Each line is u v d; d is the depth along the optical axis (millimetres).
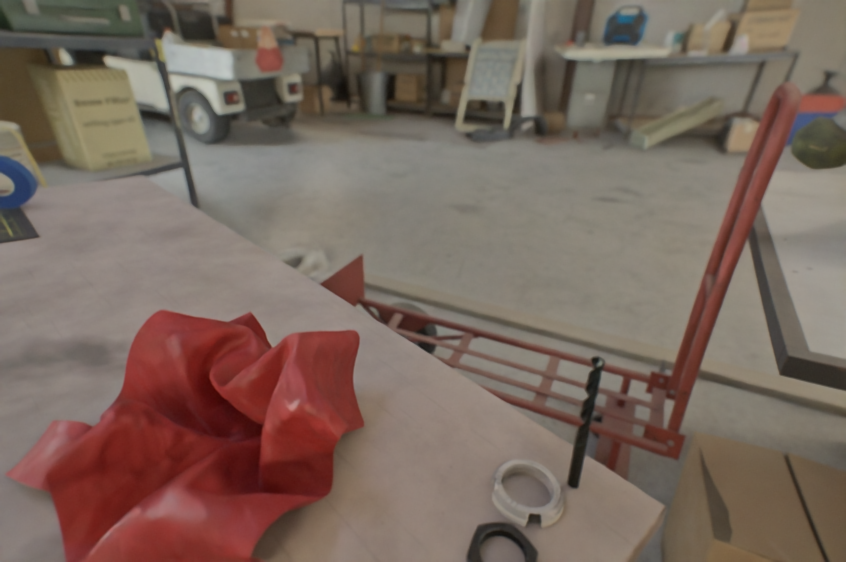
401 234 3062
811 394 1781
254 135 5349
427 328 1781
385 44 6610
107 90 2048
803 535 939
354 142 5224
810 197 1236
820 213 1143
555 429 1633
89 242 877
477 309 2210
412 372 577
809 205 1188
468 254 2818
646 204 3596
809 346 702
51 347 615
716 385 1859
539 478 448
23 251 839
